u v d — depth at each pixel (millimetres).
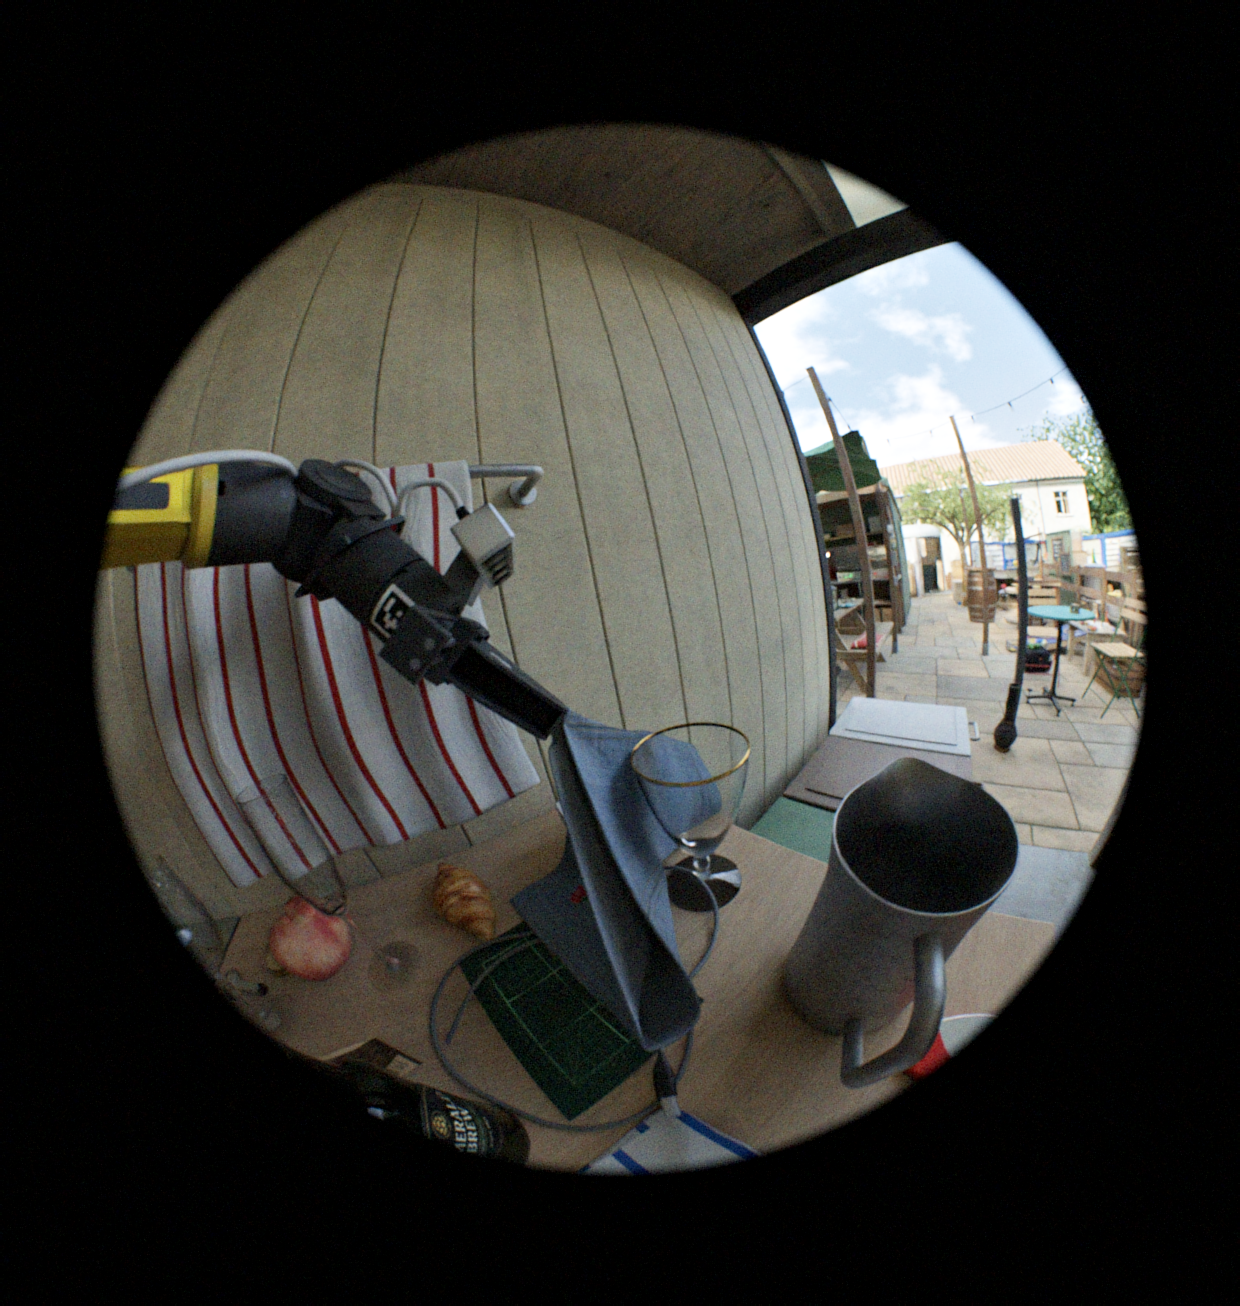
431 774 261
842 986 74
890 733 768
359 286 170
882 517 2707
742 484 713
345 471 145
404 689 247
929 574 6986
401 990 128
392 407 271
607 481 475
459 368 313
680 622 577
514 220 273
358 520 134
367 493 152
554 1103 55
